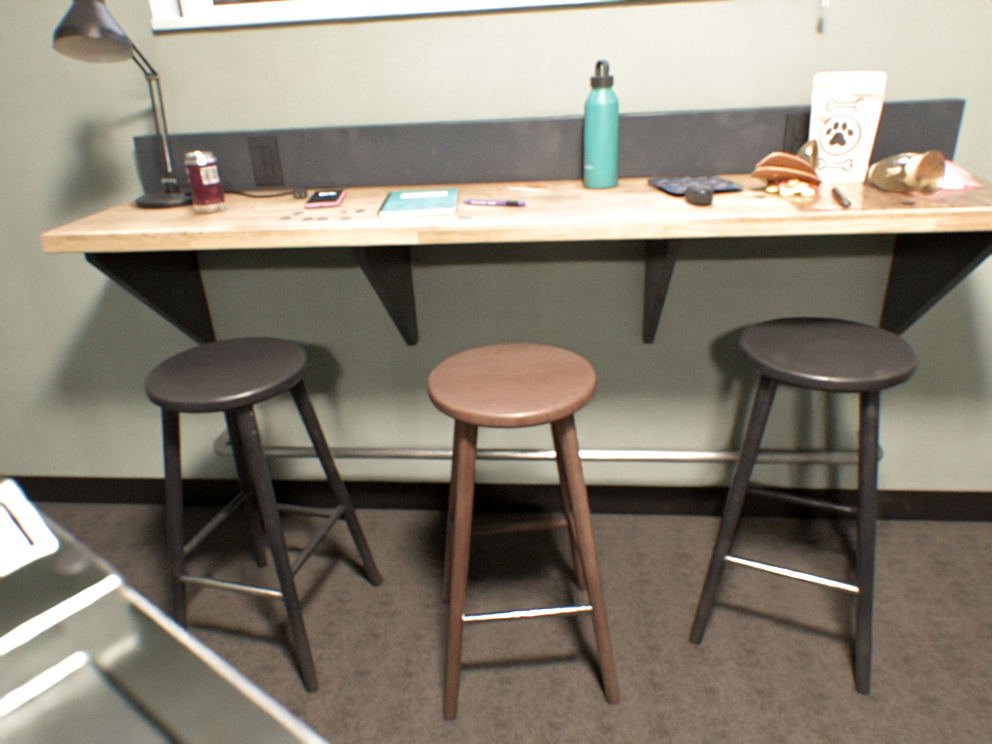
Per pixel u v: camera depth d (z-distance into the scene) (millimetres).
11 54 1733
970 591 1750
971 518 1985
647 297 1734
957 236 1418
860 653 1476
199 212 1546
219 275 1922
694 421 1954
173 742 427
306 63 1669
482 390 1327
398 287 1713
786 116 1566
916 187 1296
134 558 2038
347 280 1888
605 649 1462
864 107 1408
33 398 2159
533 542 2009
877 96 1391
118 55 1412
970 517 1984
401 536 2065
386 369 1988
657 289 1533
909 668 1552
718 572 1568
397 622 1757
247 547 2056
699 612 1615
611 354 1897
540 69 1621
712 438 1970
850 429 1914
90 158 1822
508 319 1886
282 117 1727
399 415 2046
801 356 1389
